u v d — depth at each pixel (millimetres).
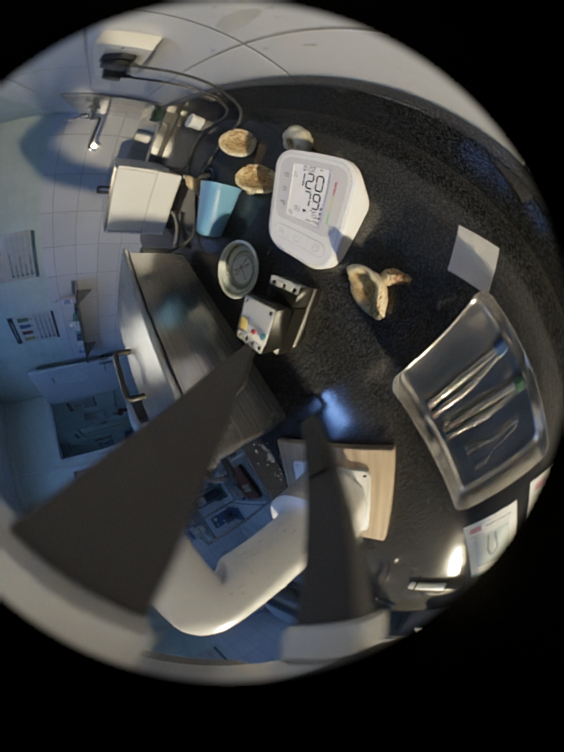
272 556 129
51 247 1126
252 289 324
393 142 99
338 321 221
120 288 388
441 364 127
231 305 373
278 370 308
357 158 143
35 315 1451
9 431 1726
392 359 173
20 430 1864
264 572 111
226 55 79
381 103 56
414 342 152
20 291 1178
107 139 740
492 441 63
